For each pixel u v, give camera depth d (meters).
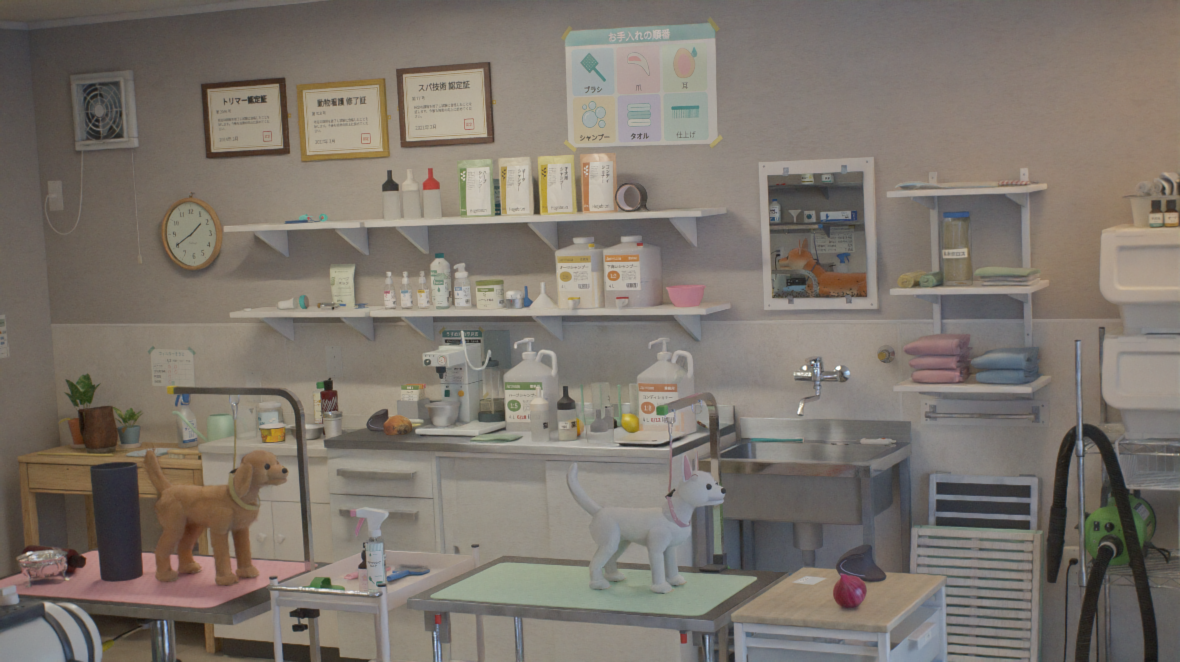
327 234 6.908
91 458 7.031
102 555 4.839
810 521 5.754
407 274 6.772
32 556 4.919
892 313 5.975
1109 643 5.724
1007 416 5.766
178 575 4.879
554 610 4.079
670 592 4.170
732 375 6.247
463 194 6.456
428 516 6.196
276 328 6.918
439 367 6.312
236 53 6.998
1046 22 5.656
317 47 6.834
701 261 6.250
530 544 6.059
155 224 7.260
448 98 6.606
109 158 7.324
